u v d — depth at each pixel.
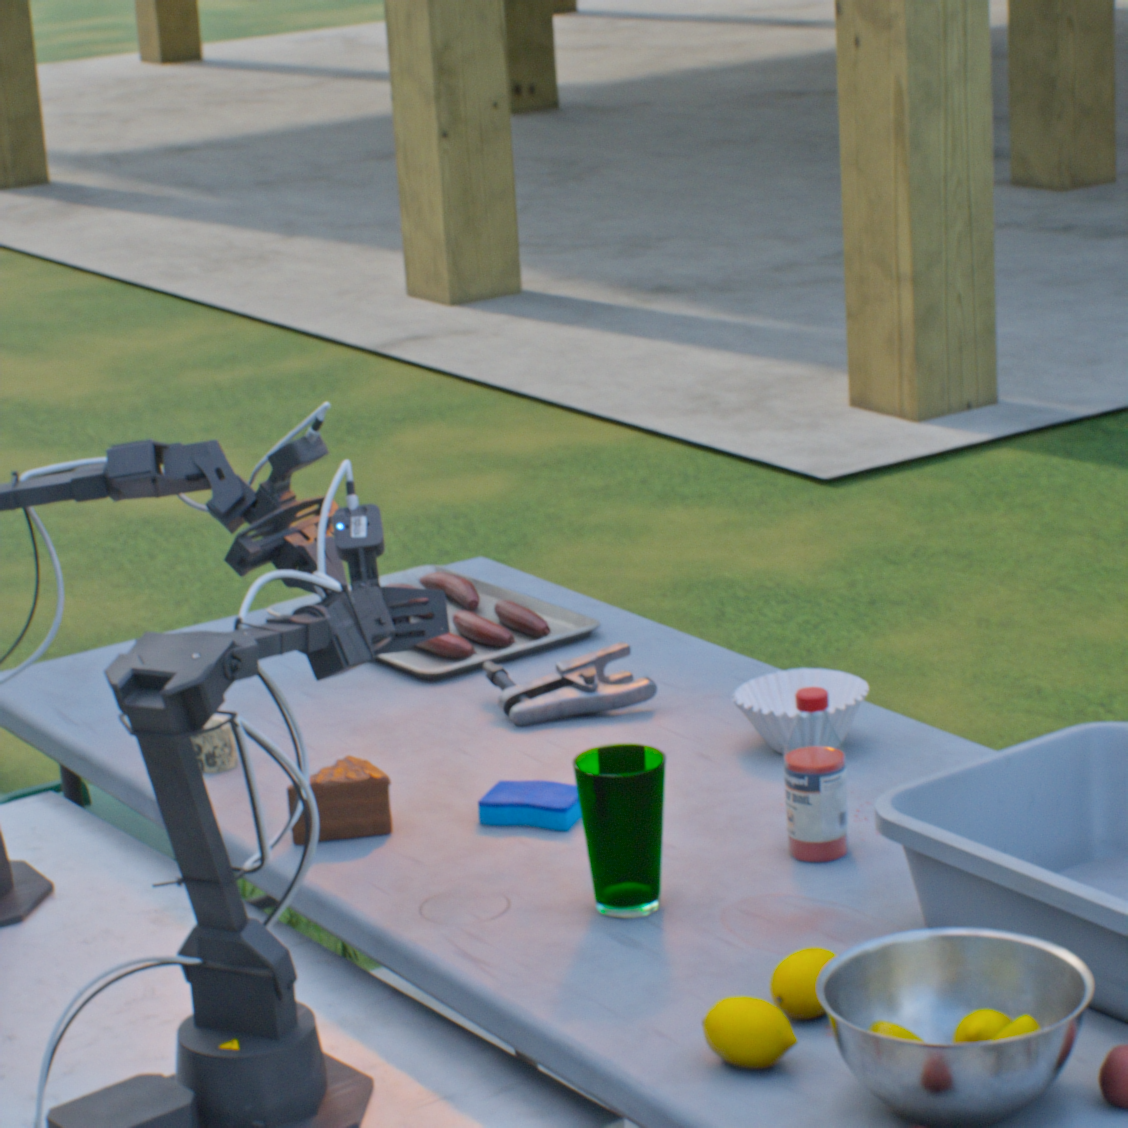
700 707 3.340
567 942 2.725
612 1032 2.534
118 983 2.887
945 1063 2.244
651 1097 2.422
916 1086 2.264
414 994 4.416
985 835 2.743
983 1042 2.369
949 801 2.717
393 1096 2.611
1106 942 2.454
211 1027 2.576
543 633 3.607
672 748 3.215
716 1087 2.421
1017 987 2.418
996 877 2.519
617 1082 2.461
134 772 3.251
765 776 3.113
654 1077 2.445
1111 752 2.816
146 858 3.205
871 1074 2.288
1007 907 2.552
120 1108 2.501
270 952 2.524
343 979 2.862
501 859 2.934
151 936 2.995
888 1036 2.336
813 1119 2.355
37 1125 2.481
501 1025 2.613
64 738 3.389
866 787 3.063
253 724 3.382
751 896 2.803
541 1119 2.550
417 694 3.449
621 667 3.498
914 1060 2.252
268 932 2.533
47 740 3.428
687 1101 2.400
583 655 3.359
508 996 2.619
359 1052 2.702
